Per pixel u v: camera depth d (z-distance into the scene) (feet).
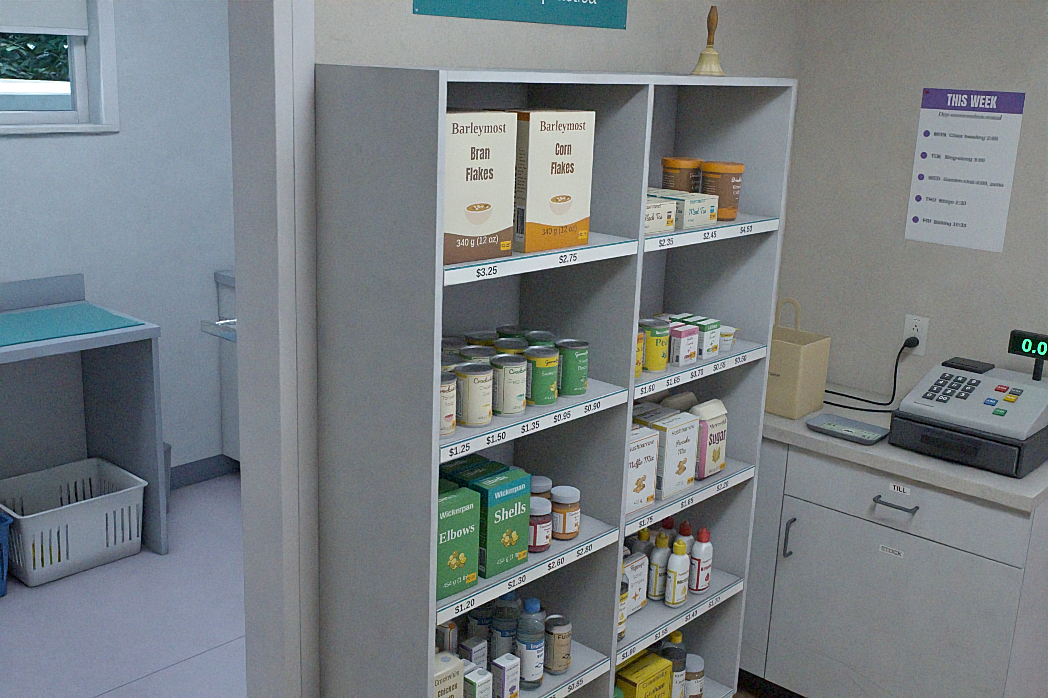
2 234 12.876
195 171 14.567
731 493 9.890
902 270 10.735
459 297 8.077
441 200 6.241
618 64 8.951
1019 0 9.633
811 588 10.015
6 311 12.987
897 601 9.467
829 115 10.976
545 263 7.023
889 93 10.536
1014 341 9.603
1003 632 8.889
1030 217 9.865
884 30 10.469
